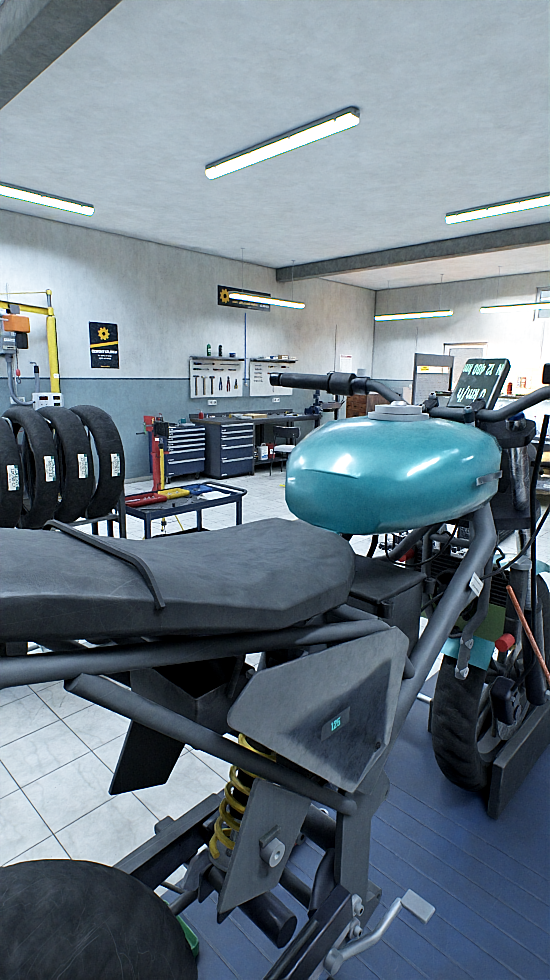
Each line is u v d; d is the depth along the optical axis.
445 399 7.899
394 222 6.301
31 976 0.439
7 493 2.307
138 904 0.562
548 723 1.520
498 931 1.037
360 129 3.925
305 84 3.325
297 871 1.155
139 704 0.443
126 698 0.433
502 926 1.046
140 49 2.989
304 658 0.519
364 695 0.616
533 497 0.951
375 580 0.776
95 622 0.390
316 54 3.012
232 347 8.760
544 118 3.717
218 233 6.917
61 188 5.293
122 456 2.682
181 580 0.449
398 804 1.340
